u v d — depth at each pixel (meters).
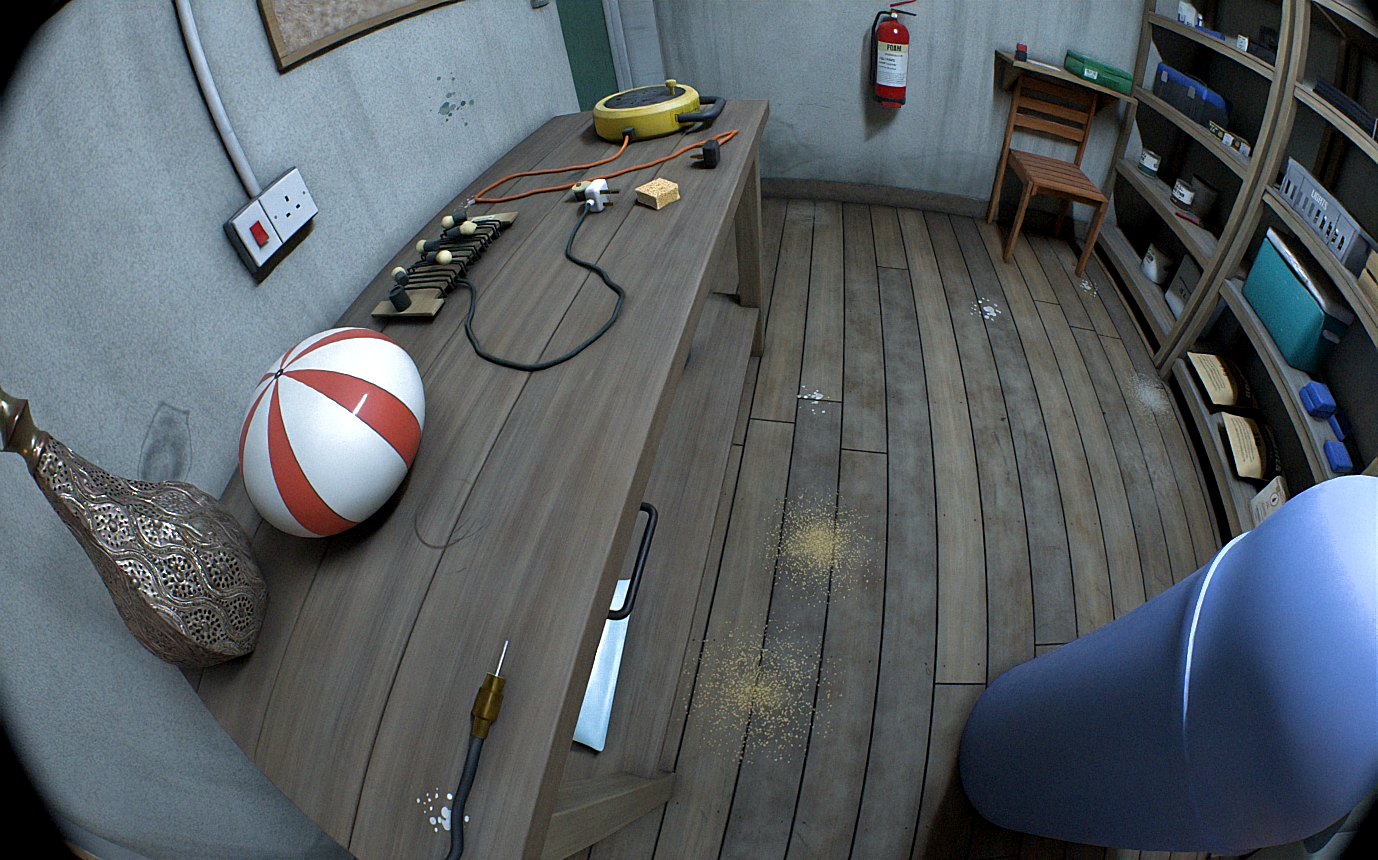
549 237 0.684
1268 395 0.997
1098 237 1.893
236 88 0.327
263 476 0.278
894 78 1.636
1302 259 0.587
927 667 0.984
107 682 0.164
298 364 0.315
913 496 1.281
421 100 0.706
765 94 1.978
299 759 0.239
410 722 0.276
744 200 1.210
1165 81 1.070
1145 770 0.284
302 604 0.340
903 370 1.575
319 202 0.555
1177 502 1.093
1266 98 0.643
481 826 0.227
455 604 0.341
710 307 1.524
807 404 1.524
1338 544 0.137
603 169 0.834
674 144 0.880
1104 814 0.331
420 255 0.724
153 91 0.192
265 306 0.496
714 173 0.765
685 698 1.012
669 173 0.783
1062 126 1.602
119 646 0.208
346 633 0.322
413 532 0.386
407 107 0.678
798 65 1.826
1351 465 0.423
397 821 0.220
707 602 1.162
